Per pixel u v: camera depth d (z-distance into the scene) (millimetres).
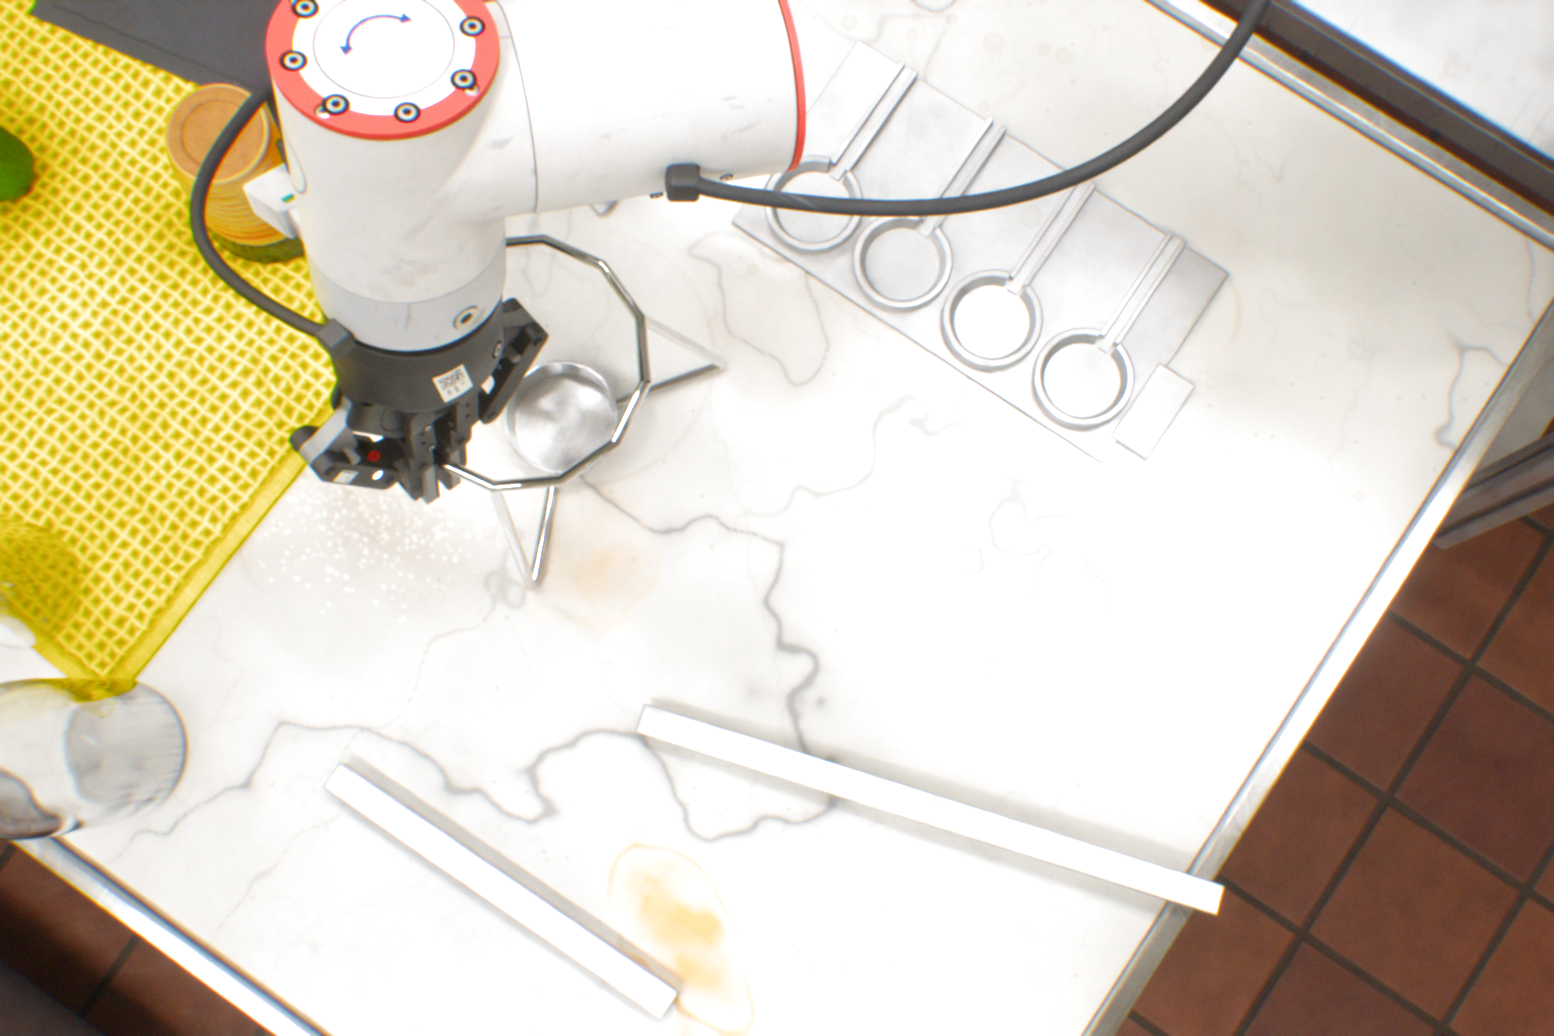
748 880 1023
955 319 1064
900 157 1080
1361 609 1025
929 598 1044
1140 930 1012
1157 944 999
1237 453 1051
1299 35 1172
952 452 1056
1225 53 622
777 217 1074
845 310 1071
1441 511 1031
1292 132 1079
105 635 1052
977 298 1066
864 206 666
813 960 1015
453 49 661
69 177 1094
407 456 877
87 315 1081
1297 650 1033
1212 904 985
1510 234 1066
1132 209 1075
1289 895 1877
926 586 1045
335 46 656
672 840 1028
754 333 1071
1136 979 997
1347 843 1883
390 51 658
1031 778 1027
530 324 875
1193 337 1062
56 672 1052
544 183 689
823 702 1037
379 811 1019
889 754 1031
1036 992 1009
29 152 1077
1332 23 1133
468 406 866
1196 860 1014
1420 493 1045
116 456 1067
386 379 784
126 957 1904
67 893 1915
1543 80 1123
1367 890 1875
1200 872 1005
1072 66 1090
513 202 695
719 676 1041
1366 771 1894
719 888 1023
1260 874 1881
